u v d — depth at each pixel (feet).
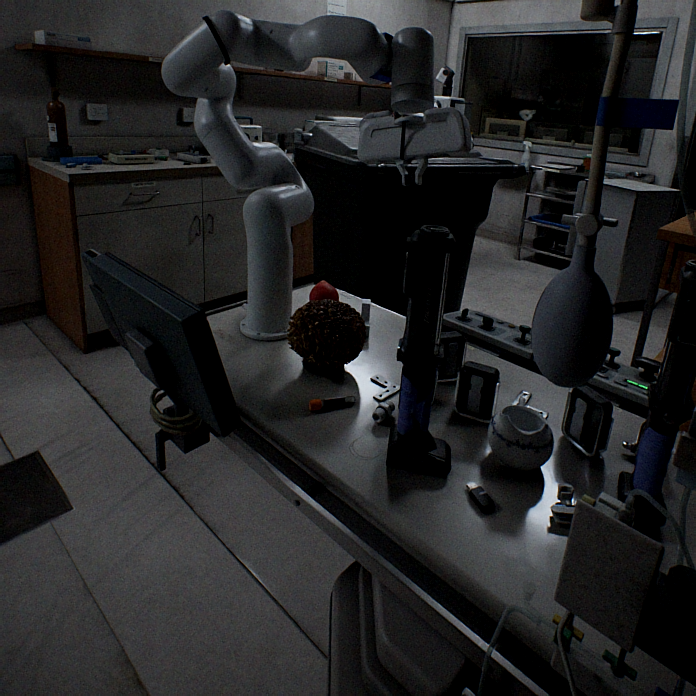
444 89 12.824
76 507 5.032
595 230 0.939
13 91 7.946
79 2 8.345
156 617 4.036
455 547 1.869
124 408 6.632
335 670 2.208
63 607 4.057
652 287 5.048
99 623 3.956
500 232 16.310
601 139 0.915
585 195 11.455
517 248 14.539
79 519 4.896
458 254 7.552
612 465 2.371
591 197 0.944
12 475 5.367
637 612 1.129
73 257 7.483
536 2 14.374
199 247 9.001
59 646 3.771
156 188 8.138
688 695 1.426
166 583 4.323
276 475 2.253
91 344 8.121
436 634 2.109
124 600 4.152
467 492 2.143
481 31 15.617
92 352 7.952
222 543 4.746
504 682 1.534
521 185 15.578
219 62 2.884
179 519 4.981
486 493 2.104
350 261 7.058
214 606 4.157
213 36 2.822
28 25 7.893
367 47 2.607
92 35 8.605
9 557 4.448
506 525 1.985
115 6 8.770
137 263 8.190
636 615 1.132
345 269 7.186
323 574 4.506
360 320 2.957
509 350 3.467
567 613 1.251
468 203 7.328
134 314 2.336
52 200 7.732
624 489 2.046
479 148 16.358
